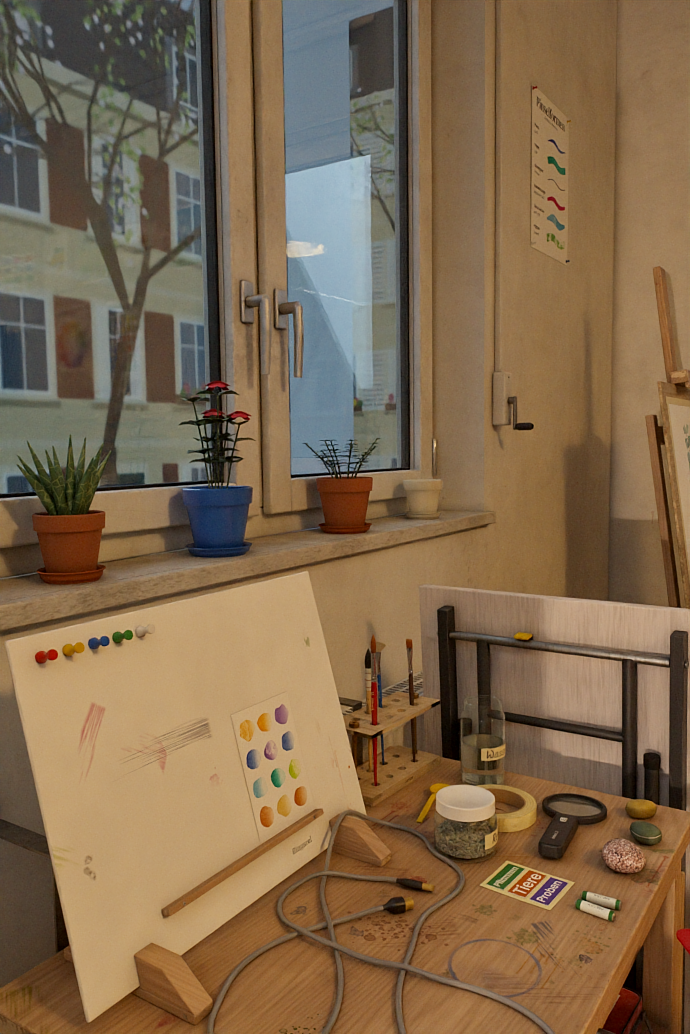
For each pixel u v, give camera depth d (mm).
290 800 981
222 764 908
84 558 1032
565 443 2501
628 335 2849
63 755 753
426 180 1944
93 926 737
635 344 2839
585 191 2569
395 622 1665
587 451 2688
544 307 2307
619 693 1285
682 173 2713
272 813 952
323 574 1444
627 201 2815
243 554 1277
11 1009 749
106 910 752
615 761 1305
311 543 1413
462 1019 729
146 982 755
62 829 735
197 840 855
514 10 2051
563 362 2458
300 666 1055
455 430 2035
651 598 2879
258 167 1454
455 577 1892
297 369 1473
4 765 928
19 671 737
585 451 2670
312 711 1054
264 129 1444
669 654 1233
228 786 907
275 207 1477
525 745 1388
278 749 985
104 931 745
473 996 759
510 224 2082
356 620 1541
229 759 918
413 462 1990
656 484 2185
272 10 1449
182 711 879
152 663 861
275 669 1015
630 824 1094
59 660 773
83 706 782
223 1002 755
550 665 1341
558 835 1024
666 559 2187
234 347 1401
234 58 1372
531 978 783
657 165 2753
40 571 1045
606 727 1305
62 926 839
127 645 841
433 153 2007
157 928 791
